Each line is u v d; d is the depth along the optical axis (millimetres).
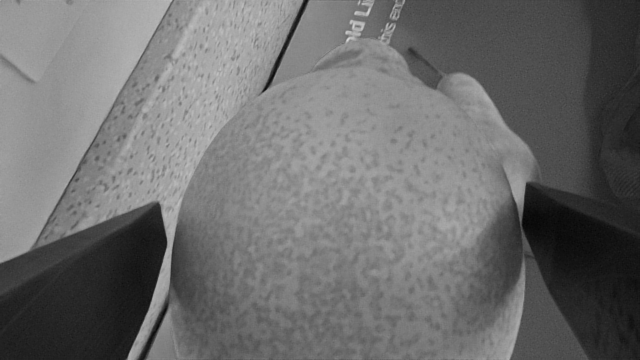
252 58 303
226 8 260
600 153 260
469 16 316
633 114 257
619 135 260
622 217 72
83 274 73
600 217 73
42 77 188
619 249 69
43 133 195
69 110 204
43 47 179
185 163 264
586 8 304
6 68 173
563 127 277
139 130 221
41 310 65
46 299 66
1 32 162
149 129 227
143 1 228
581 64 290
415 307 75
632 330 69
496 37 307
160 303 279
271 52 326
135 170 226
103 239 78
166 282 279
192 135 263
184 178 267
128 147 217
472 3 320
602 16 300
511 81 293
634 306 68
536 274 249
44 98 191
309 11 340
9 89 176
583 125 275
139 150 224
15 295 60
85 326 74
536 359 234
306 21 337
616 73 284
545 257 90
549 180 266
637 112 256
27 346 62
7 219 190
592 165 266
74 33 196
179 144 253
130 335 86
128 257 85
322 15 337
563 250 83
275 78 323
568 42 297
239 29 279
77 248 73
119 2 214
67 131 206
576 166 267
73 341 71
